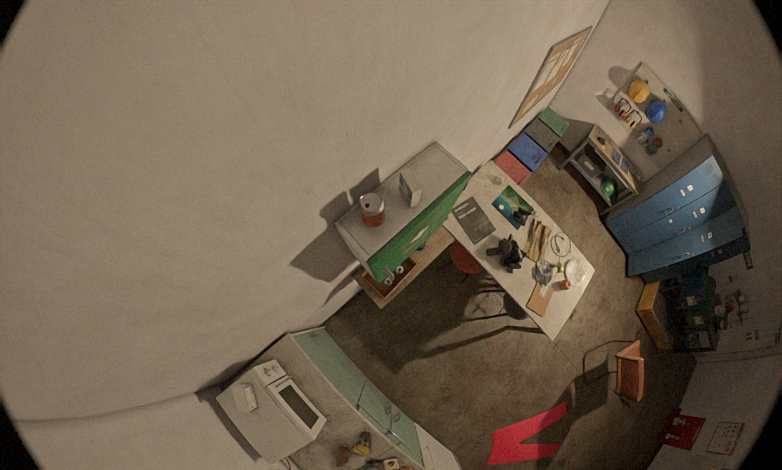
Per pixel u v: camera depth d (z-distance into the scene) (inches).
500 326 81.21
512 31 21.22
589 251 90.00
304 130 14.29
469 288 86.40
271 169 14.61
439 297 85.51
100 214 6.09
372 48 12.61
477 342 79.55
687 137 41.26
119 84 4.13
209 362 28.72
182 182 9.75
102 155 5.01
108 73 3.43
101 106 3.91
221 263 16.97
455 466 51.67
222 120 9.42
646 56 40.38
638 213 70.66
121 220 7.43
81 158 4.06
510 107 46.99
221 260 16.73
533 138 81.55
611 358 71.97
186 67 6.15
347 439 40.47
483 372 75.53
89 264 6.28
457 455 63.62
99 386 8.83
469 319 82.54
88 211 5.36
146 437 14.33
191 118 7.98
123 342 10.92
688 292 49.70
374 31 11.56
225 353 31.40
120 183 6.51
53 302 3.88
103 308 8.08
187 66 6.16
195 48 5.87
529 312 55.66
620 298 81.44
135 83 4.72
